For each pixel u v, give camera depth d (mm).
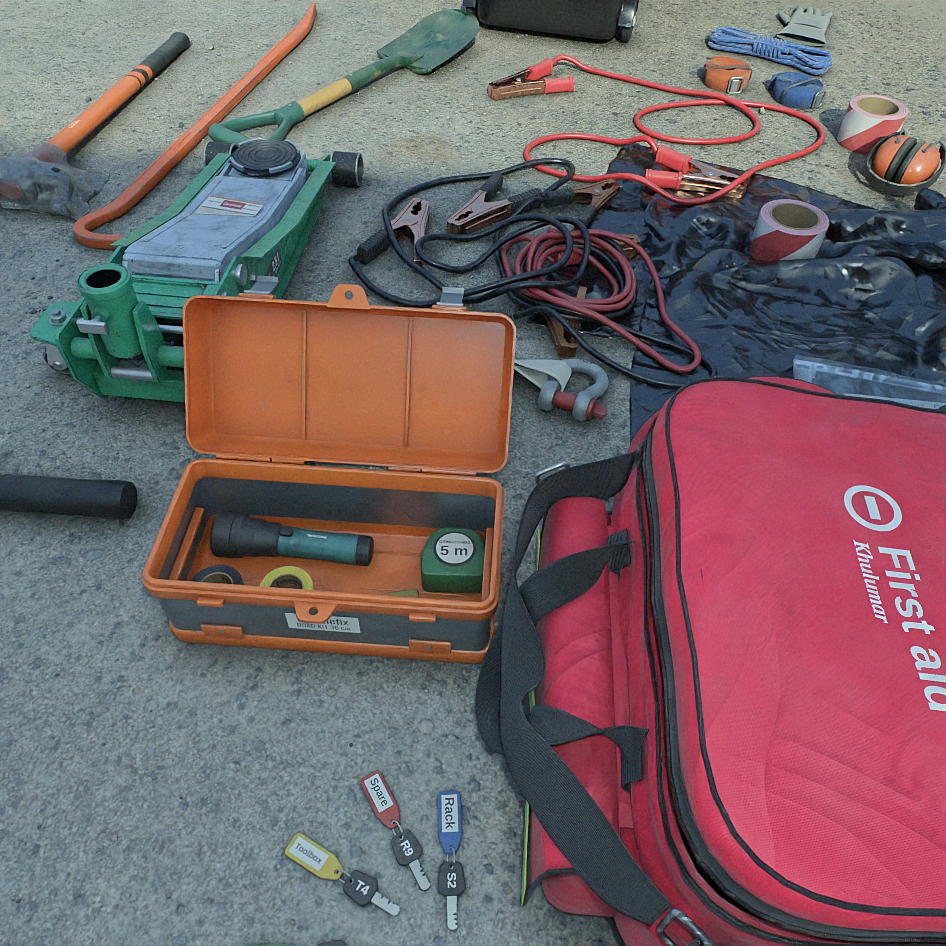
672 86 1820
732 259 1299
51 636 872
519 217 1358
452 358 903
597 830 550
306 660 860
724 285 1287
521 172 1551
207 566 926
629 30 1930
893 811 466
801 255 1327
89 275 915
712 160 1599
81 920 693
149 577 783
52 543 952
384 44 1937
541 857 590
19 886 709
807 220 1361
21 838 736
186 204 1291
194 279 1093
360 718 819
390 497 911
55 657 855
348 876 721
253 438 934
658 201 1489
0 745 792
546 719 635
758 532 593
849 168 1591
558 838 575
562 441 1082
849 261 1309
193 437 895
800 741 485
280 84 1779
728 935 507
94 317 909
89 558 939
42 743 794
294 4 2093
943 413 718
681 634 549
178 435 1072
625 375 1172
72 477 1020
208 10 2052
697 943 497
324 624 822
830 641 534
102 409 1101
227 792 767
